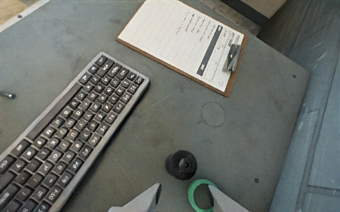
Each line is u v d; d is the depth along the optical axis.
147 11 0.452
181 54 0.425
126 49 0.406
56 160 0.282
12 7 0.660
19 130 0.307
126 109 0.337
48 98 0.335
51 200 0.261
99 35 0.405
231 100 0.413
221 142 0.372
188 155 0.290
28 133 0.291
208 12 0.500
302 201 0.299
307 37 0.658
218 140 0.372
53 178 0.272
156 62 0.409
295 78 0.476
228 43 0.468
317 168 0.311
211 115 0.389
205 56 0.437
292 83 0.468
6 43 0.356
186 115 0.378
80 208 0.285
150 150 0.338
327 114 0.362
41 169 0.274
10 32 0.366
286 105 0.439
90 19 0.415
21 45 0.361
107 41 0.403
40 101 0.330
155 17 0.450
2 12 0.645
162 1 0.474
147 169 0.325
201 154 0.355
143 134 0.346
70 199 0.287
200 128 0.374
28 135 0.290
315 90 0.439
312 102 0.422
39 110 0.324
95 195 0.295
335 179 0.275
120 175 0.313
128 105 0.340
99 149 0.303
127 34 0.415
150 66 0.402
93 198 0.293
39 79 0.344
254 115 0.411
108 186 0.303
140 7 0.453
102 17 0.424
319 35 0.590
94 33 0.404
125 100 0.337
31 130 0.293
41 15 0.393
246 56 0.470
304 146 0.363
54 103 0.321
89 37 0.398
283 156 0.388
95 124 0.312
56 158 0.283
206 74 0.419
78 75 0.349
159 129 0.356
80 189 0.294
